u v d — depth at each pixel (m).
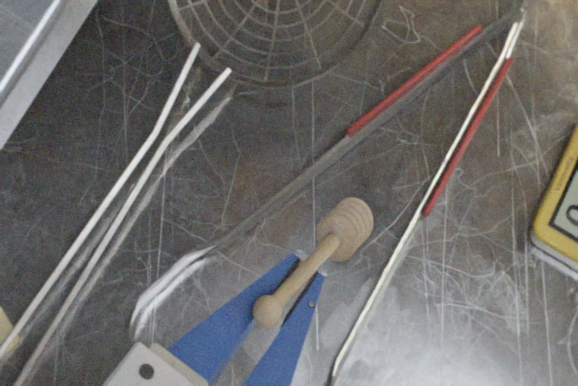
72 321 0.904
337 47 0.934
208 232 0.913
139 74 0.931
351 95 0.928
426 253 0.910
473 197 0.916
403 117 0.926
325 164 0.913
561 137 0.923
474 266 0.909
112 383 0.566
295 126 0.925
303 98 0.928
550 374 0.897
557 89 0.928
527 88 0.928
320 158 0.901
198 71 0.931
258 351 0.900
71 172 0.920
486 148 0.922
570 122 0.924
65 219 0.915
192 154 0.922
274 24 0.928
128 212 0.916
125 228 0.914
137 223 0.914
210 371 0.610
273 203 0.893
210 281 0.908
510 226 0.913
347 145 0.915
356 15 0.906
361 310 0.904
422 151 0.922
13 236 0.913
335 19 0.937
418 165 0.920
